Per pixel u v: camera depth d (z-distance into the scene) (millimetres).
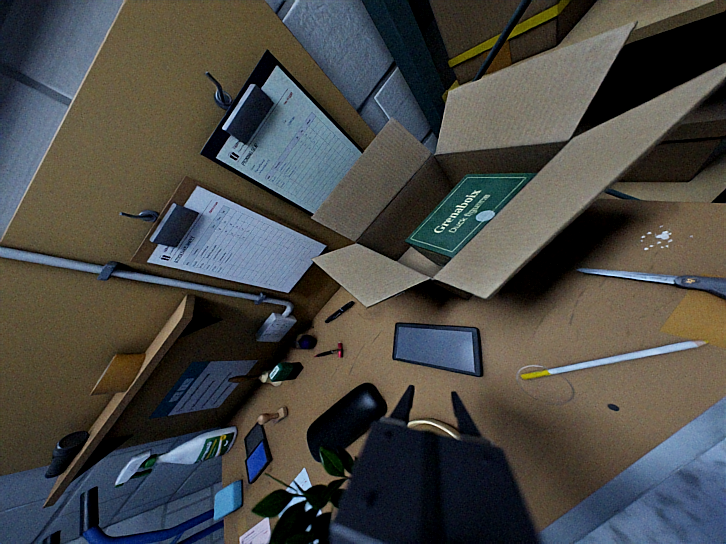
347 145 435
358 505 102
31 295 344
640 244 296
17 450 474
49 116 282
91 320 405
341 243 602
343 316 631
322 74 369
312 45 369
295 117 366
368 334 540
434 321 442
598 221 338
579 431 260
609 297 293
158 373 543
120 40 256
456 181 481
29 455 495
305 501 208
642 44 487
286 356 730
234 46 303
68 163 288
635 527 280
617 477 230
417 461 126
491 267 206
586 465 247
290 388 644
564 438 265
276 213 464
